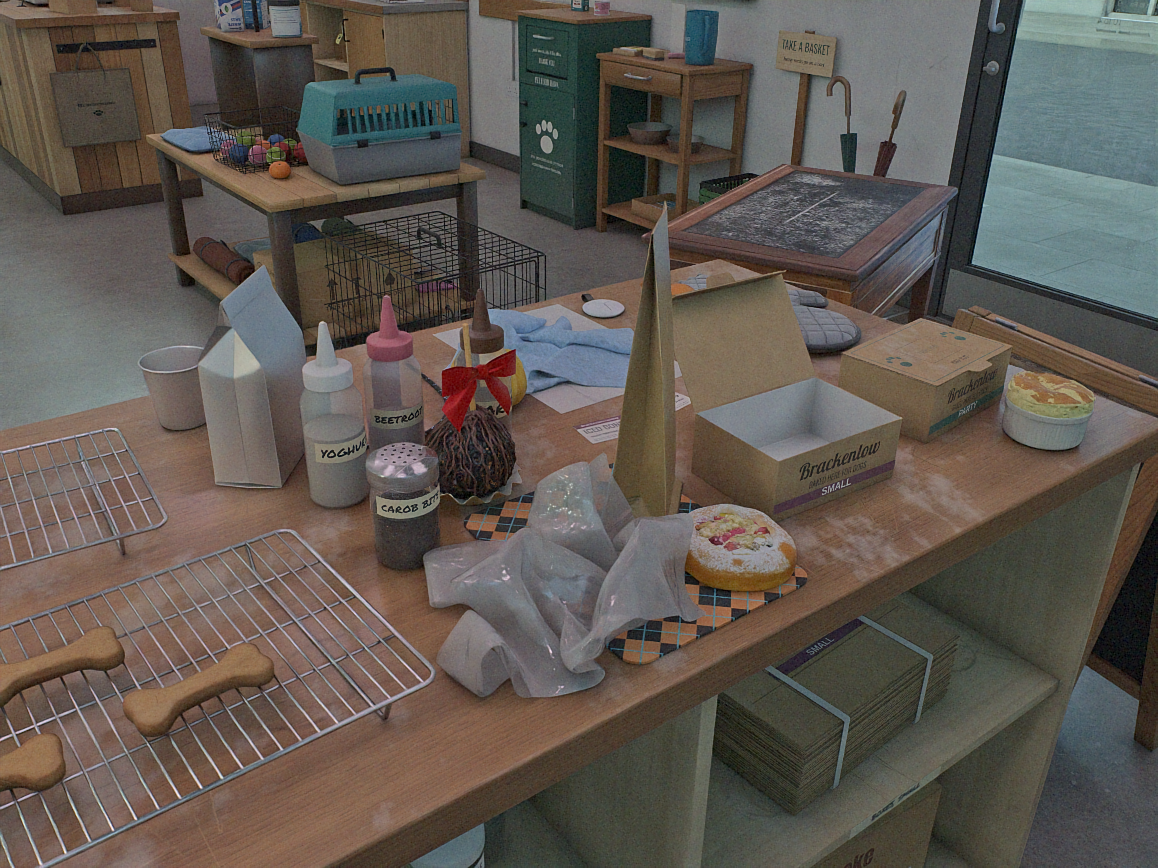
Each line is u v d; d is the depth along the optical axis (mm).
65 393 3317
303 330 3477
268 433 998
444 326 1423
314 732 726
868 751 1235
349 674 781
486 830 1079
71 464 1006
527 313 1471
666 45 4822
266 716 740
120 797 672
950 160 3793
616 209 4938
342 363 957
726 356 1067
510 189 5743
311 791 678
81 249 4673
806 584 892
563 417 1176
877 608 1338
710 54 4328
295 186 3323
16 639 769
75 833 646
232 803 669
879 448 1029
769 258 2225
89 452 1089
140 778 649
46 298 4098
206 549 929
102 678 774
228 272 3859
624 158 5061
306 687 726
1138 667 1901
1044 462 1094
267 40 3634
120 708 746
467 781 688
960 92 3690
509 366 984
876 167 3861
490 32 5946
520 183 5319
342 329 3489
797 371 1108
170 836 644
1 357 3570
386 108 6044
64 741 716
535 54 4926
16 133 5650
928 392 1107
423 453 881
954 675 1381
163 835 645
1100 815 1821
